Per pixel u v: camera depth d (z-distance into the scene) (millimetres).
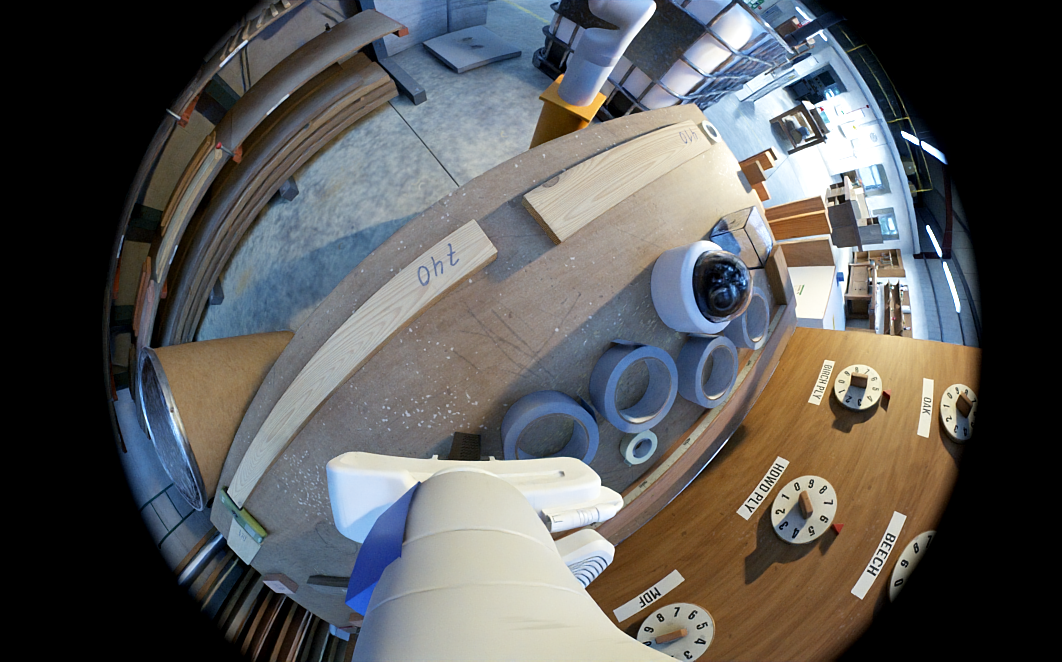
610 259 299
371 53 643
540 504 127
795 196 1831
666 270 284
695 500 339
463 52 850
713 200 336
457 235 227
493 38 867
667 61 541
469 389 275
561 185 257
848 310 2830
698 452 327
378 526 70
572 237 286
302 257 884
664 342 328
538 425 297
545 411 249
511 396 286
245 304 779
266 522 191
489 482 98
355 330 211
